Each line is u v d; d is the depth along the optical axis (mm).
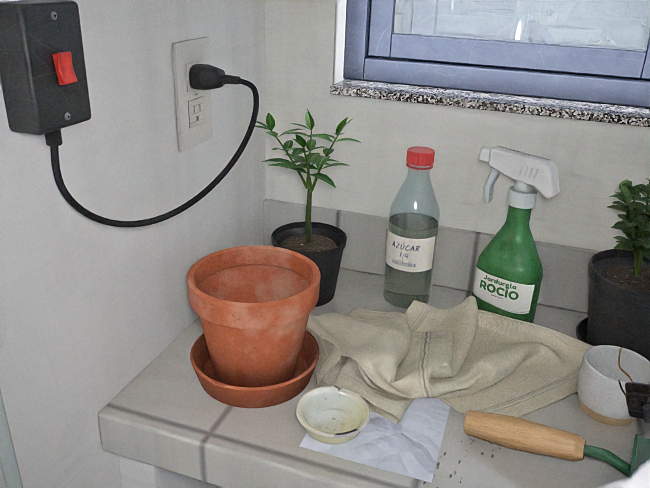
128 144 590
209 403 631
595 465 570
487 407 637
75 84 466
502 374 669
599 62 767
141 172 618
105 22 530
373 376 641
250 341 596
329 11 795
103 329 601
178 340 733
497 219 828
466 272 860
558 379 685
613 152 749
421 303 805
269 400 621
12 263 475
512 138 781
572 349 727
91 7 511
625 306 667
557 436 551
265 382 632
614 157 750
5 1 422
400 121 820
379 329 706
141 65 588
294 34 822
